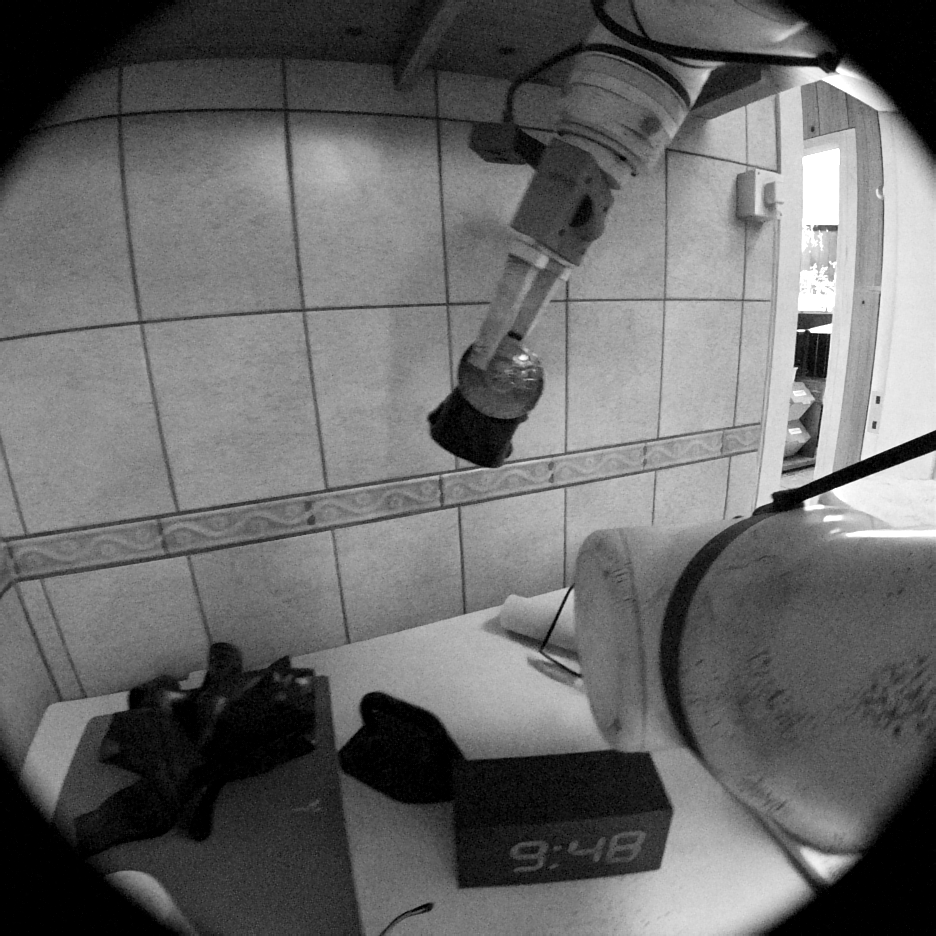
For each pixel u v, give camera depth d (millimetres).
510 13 490
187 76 520
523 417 470
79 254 529
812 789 148
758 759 187
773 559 212
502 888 355
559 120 361
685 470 968
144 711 427
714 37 245
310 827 408
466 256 705
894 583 135
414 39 513
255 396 648
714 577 223
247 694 476
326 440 697
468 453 454
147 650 672
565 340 799
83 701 560
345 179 621
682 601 239
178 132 535
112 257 545
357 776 457
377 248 658
